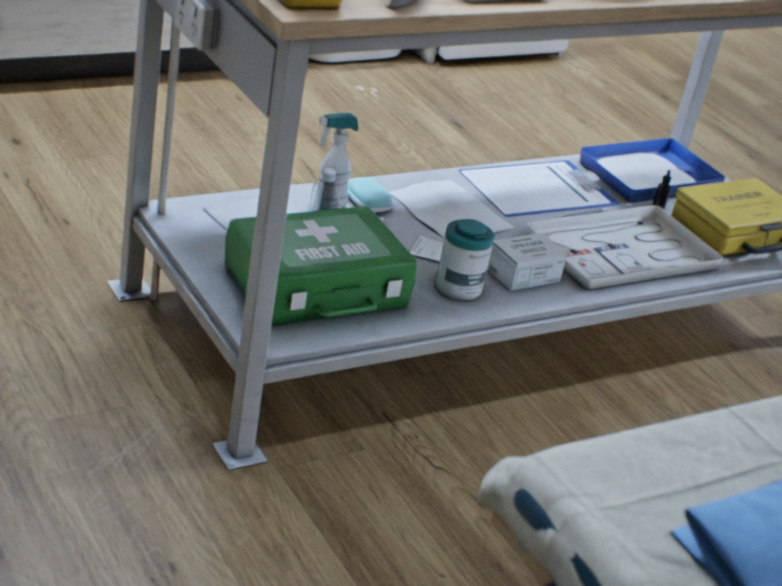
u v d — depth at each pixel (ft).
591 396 10.096
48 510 8.216
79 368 9.414
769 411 6.054
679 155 11.985
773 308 11.596
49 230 10.828
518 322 9.498
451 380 9.986
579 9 8.074
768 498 5.208
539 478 5.425
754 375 10.680
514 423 9.671
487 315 9.406
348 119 9.875
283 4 7.382
